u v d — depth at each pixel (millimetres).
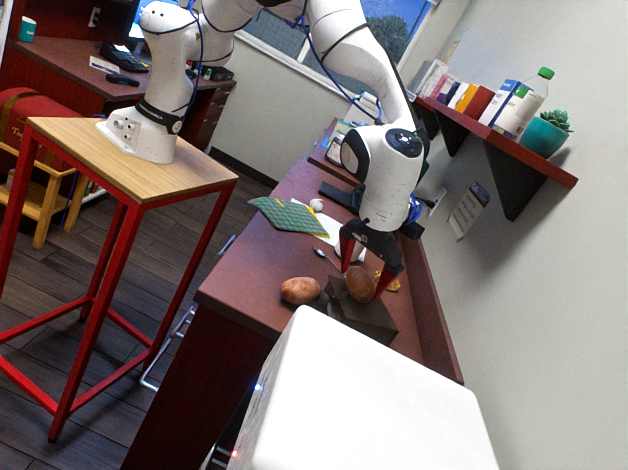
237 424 798
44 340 1611
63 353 1604
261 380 667
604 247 674
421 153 723
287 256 1129
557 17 1379
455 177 1535
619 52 921
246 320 846
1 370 1319
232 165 4121
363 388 594
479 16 2670
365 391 591
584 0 1241
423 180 1938
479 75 1941
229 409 951
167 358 1821
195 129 3552
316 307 986
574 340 636
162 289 2175
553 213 851
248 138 4013
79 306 1676
